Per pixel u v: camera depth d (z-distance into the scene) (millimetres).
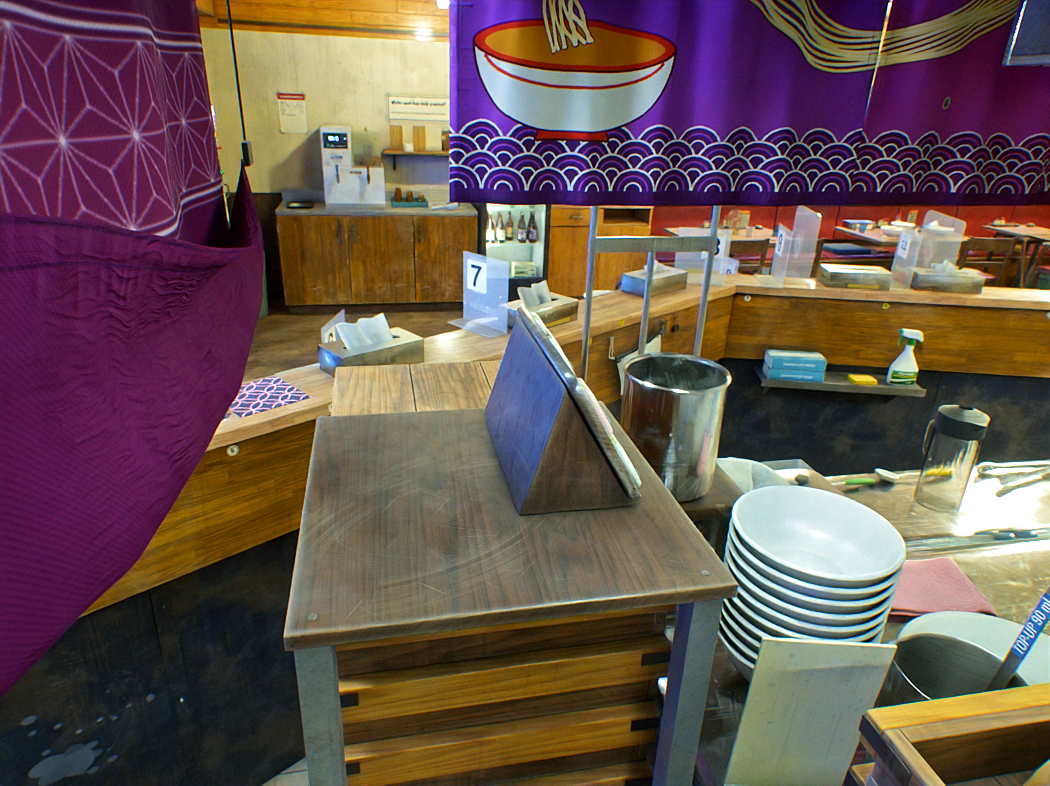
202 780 1816
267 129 5776
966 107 1167
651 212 6301
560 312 2275
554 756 790
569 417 695
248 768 1911
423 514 726
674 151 1098
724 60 1040
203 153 730
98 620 1498
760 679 725
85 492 329
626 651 752
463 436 892
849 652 701
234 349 620
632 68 1044
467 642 723
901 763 492
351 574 634
